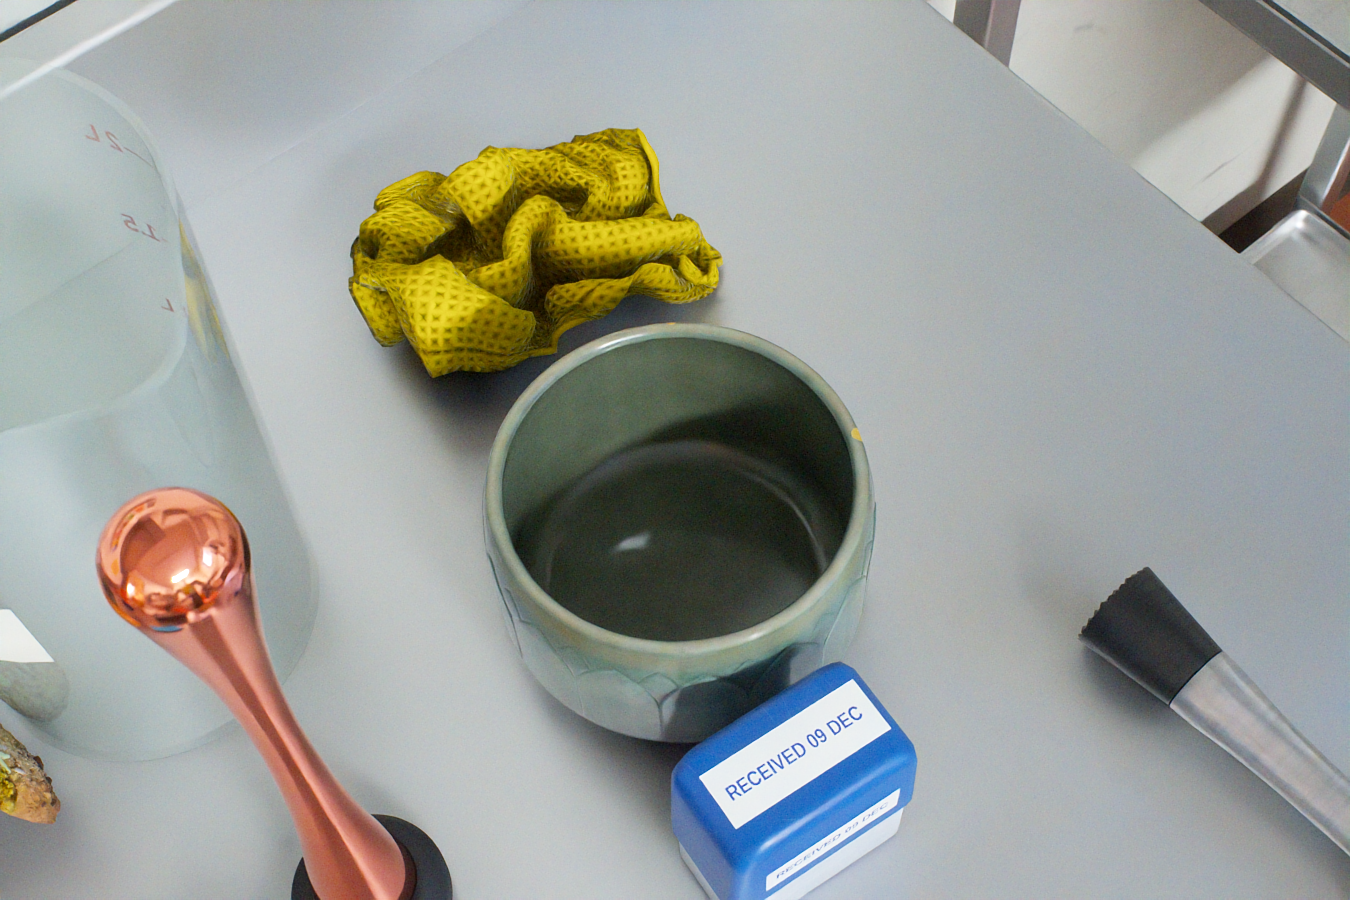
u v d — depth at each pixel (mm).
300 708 603
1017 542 628
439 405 661
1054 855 572
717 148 718
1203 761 587
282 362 672
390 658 612
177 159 685
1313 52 794
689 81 735
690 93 732
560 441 608
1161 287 679
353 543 634
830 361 667
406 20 716
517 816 583
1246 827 575
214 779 592
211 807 587
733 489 629
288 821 584
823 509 618
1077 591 618
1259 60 1441
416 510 640
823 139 719
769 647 531
